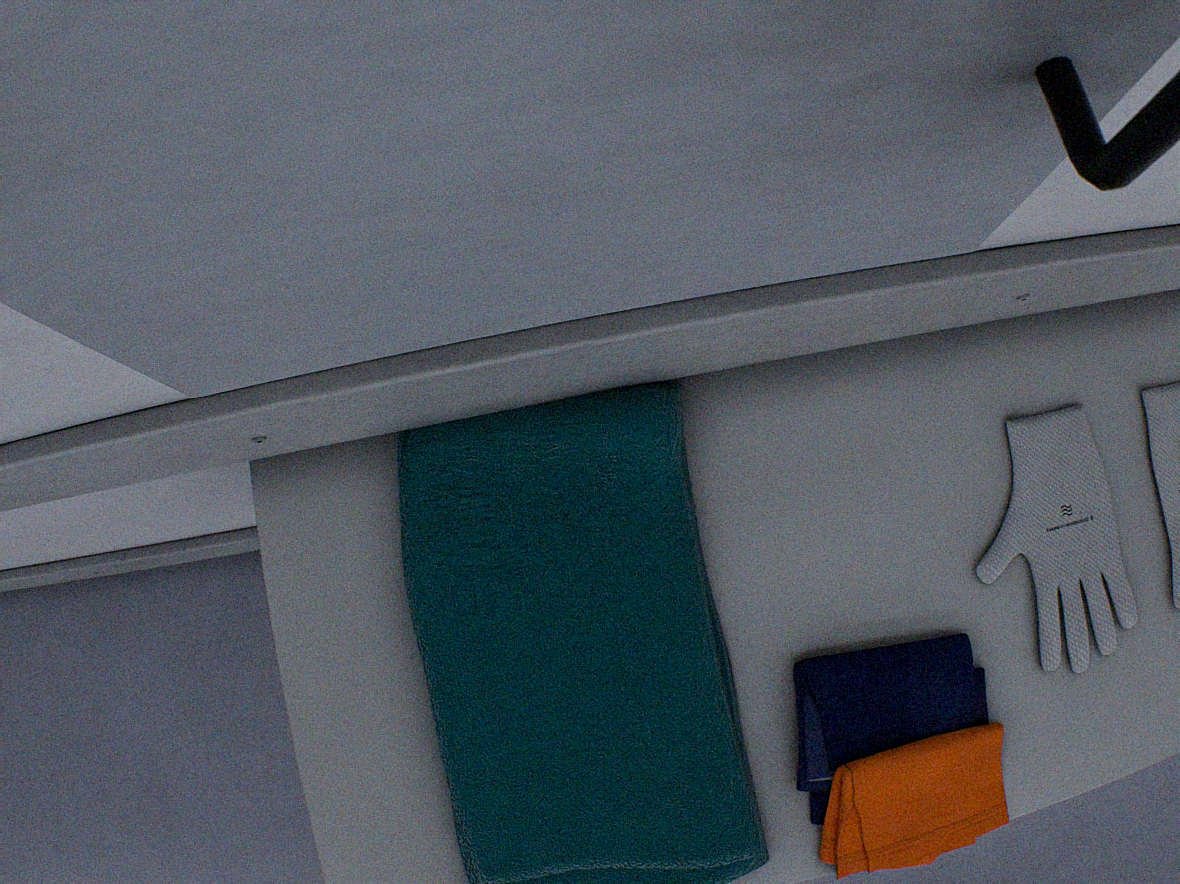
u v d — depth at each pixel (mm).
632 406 693
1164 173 467
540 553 697
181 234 185
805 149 206
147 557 1237
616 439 694
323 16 126
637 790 662
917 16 152
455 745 670
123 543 1181
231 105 143
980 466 718
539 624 687
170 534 1176
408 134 168
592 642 684
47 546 1084
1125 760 668
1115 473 713
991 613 697
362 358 306
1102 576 698
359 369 571
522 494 705
